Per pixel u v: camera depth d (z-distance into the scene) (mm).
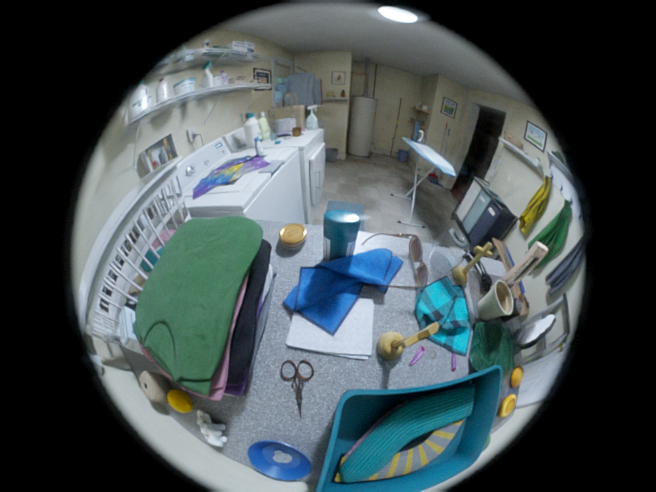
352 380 225
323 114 2237
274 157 771
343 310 294
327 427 170
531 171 470
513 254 990
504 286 237
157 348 118
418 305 293
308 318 284
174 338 135
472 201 1445
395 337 248
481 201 1264
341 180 2384
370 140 2740
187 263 205
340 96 1893
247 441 130
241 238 233
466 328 256
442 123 1785
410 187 2424
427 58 585
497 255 1284
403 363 238
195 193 563
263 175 632
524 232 754
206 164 741
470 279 342
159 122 307
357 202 2031
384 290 305
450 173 934
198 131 689
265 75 978
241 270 202
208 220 270
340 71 1442
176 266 200
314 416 183
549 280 353
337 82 1651
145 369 144
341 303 302
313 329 274
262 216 667
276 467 94
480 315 272
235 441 122
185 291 176
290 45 766
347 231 276
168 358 117
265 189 640
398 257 381
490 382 129
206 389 108
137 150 260
